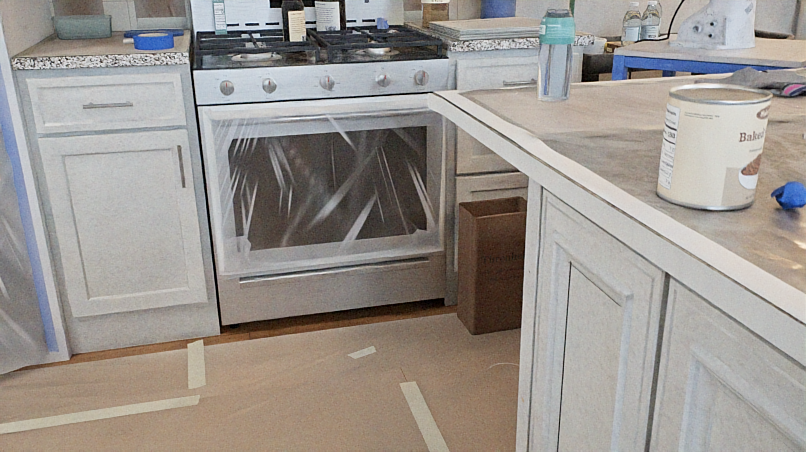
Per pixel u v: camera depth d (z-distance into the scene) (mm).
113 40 2332
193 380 2164
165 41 2120
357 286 2450
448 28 2347
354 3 2683
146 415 2012
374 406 2034
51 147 2077
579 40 2346
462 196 2440
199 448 1876
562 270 1066
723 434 752
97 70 2059
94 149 2106
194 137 2184
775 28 3241
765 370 668
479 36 2277
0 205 2045
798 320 572
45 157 2082
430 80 2269
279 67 2145
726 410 744
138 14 2590
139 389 2129
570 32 1309
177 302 2322
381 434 1918
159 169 2172
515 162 1081
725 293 646
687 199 809
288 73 2157
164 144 2148
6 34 1969
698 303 753
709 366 736
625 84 1514
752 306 614
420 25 2690
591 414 1036
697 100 773
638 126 1168
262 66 2128
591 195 865
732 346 708
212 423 1973
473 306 2356
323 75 2184
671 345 812
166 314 2354
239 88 2137
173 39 2351
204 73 2100
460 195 2437
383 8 2715
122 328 2334
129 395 2101
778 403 656
